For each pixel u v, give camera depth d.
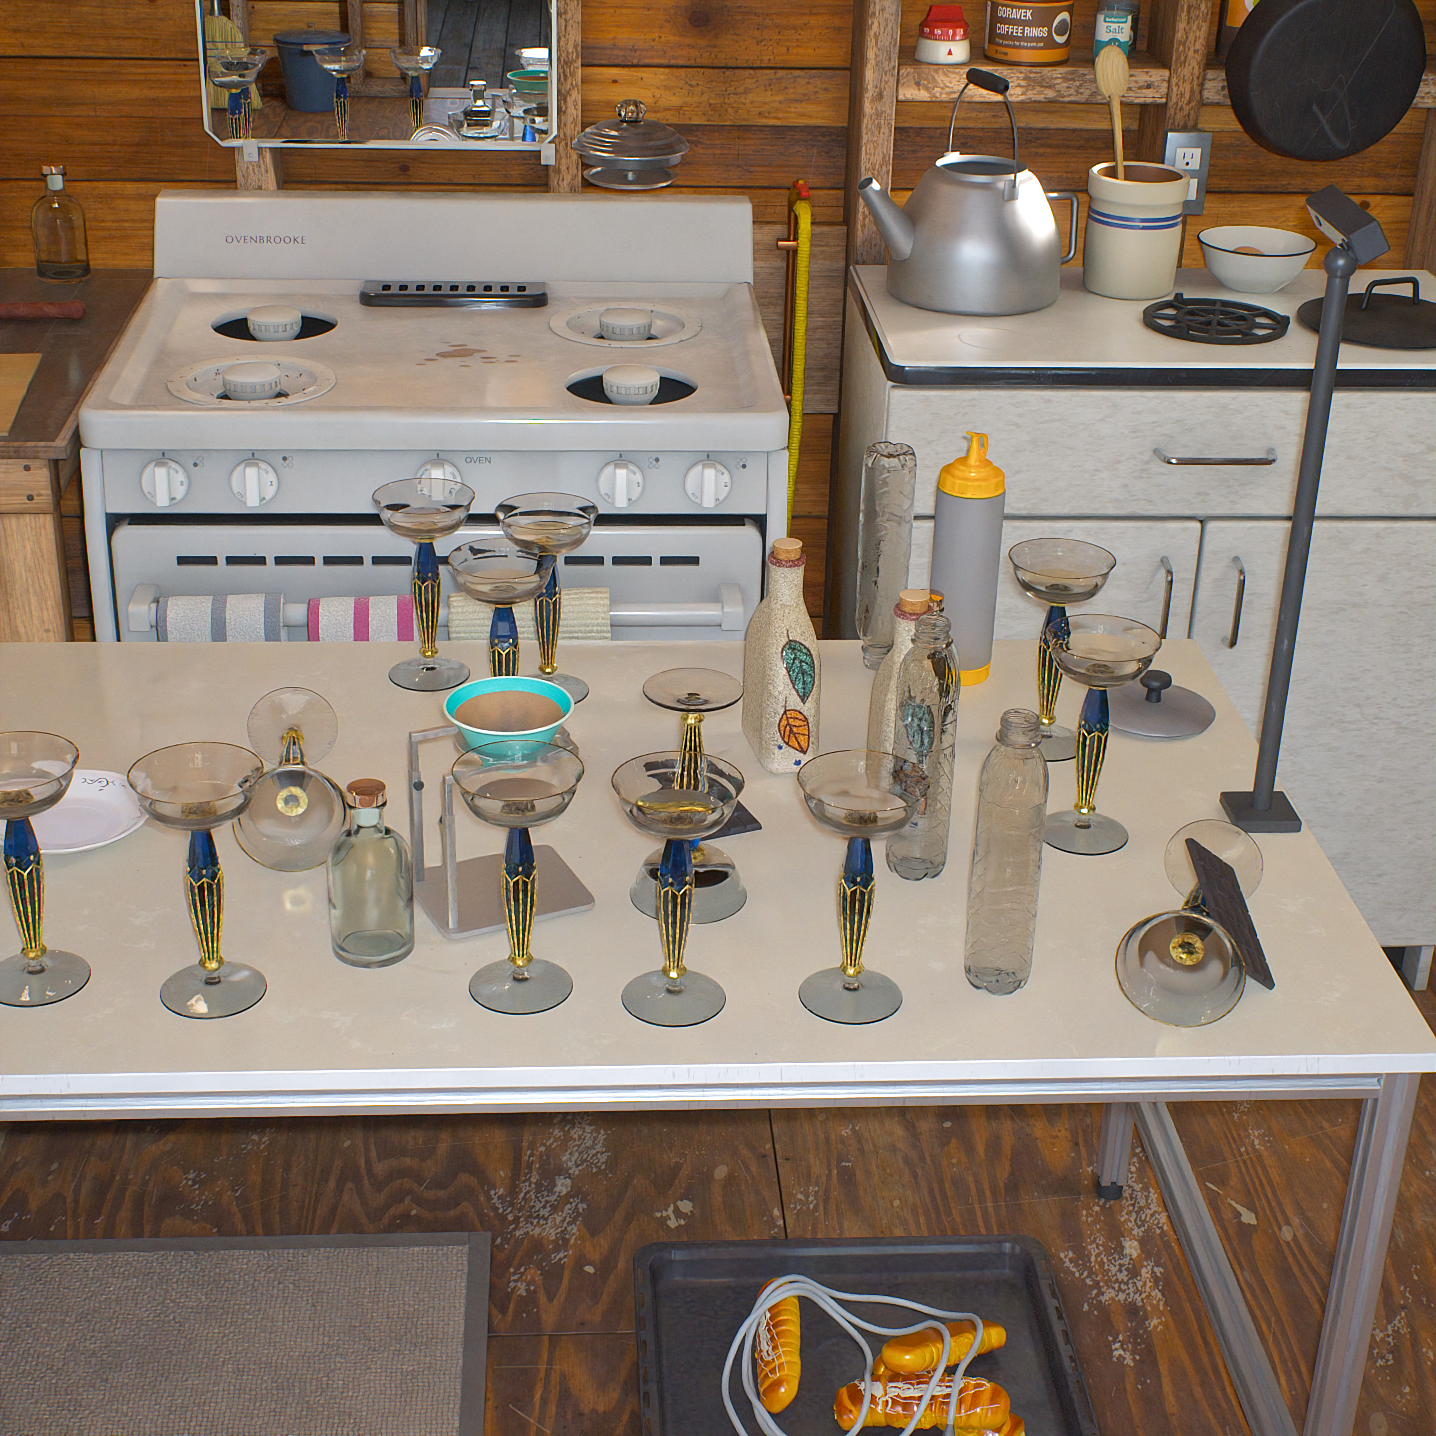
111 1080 1.703
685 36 3.097
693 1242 2.585
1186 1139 2.848
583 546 2.520
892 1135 2.840
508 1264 2.603
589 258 2.941
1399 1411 2.428
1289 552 1.987
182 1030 1.753
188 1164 2.752
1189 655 2.424
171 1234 2.635
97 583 2.505
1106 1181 2.724
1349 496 2.814
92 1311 2.508
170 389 2.533
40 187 3.132
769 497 2.520
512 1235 2.649
